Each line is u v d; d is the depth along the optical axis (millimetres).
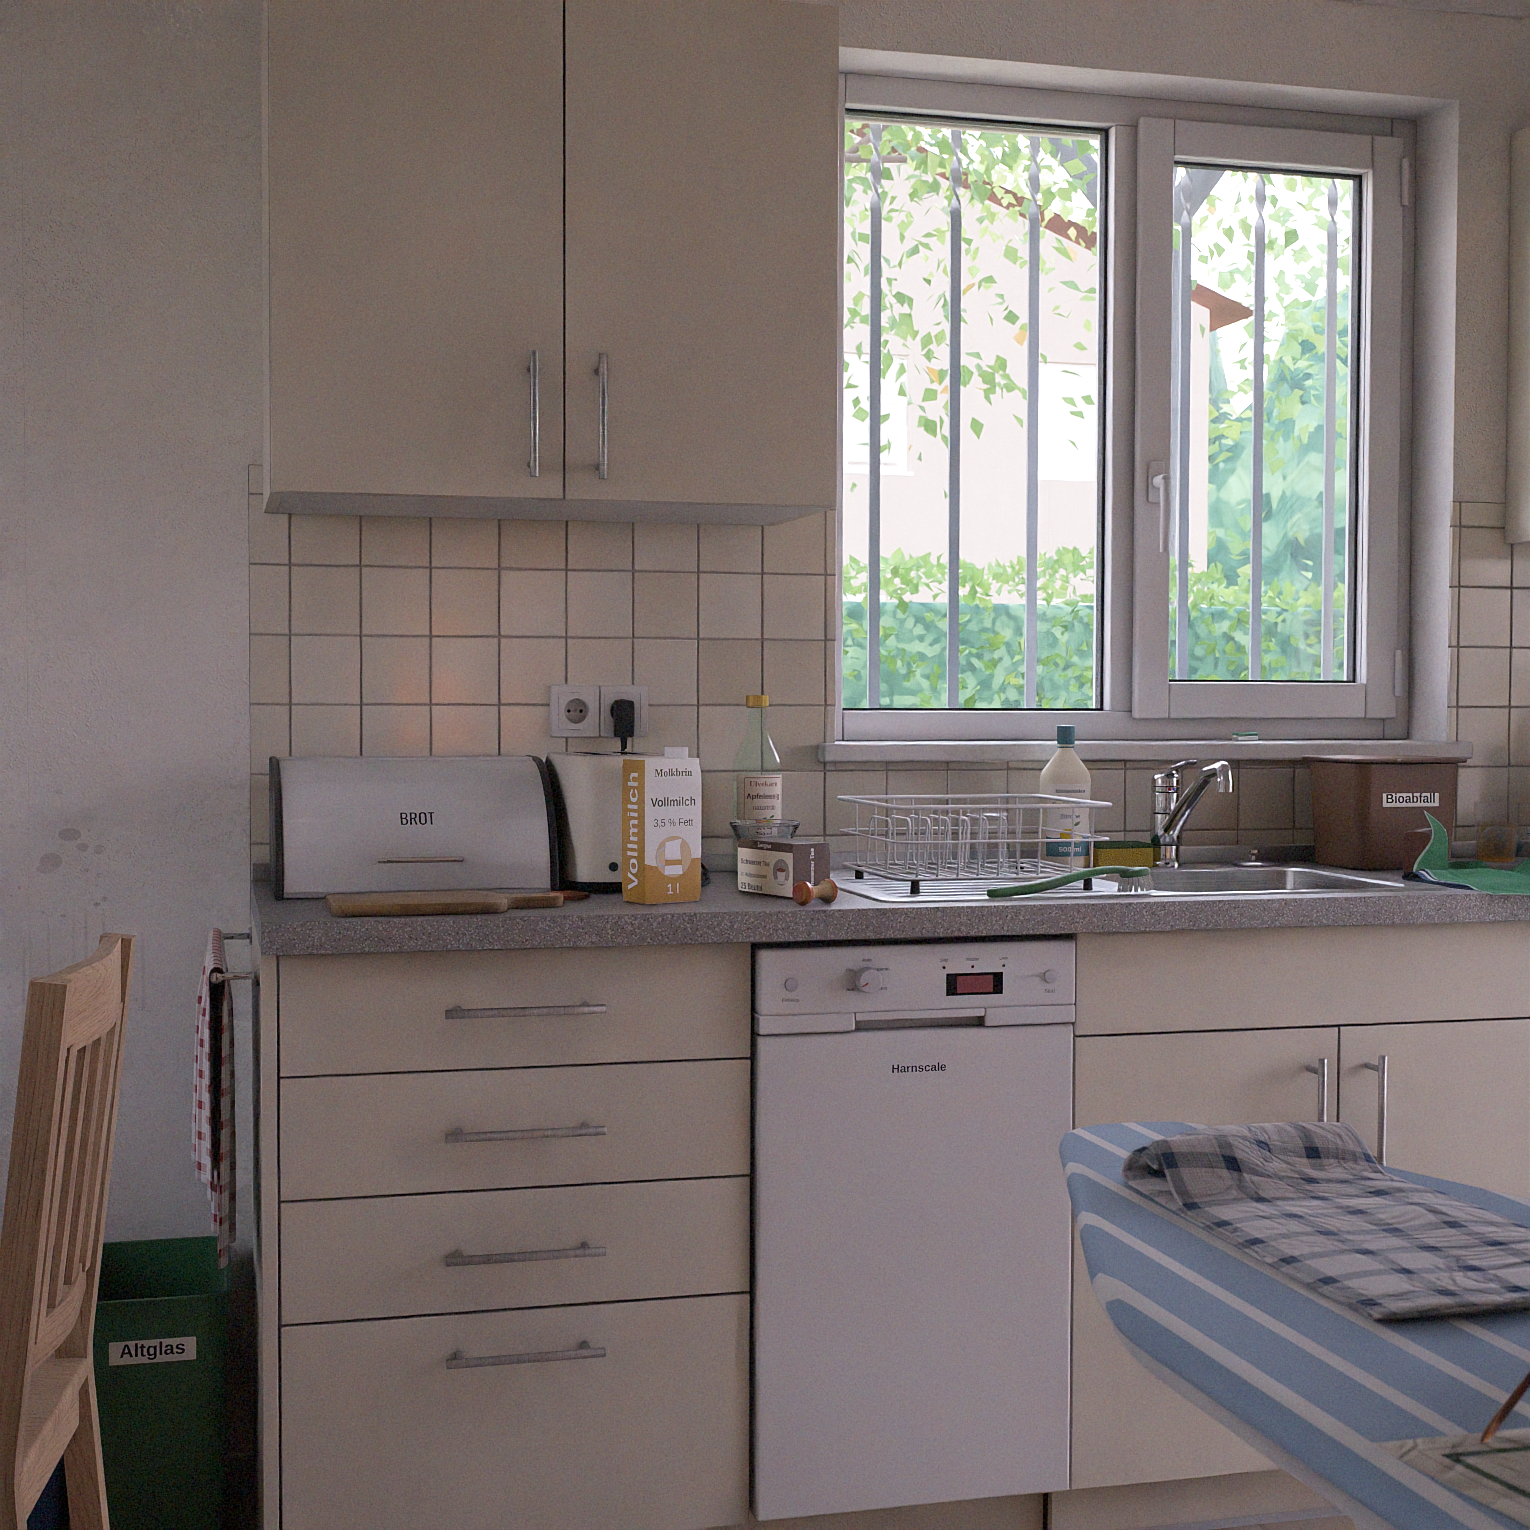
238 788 3102
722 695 3287
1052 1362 2850
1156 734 3616
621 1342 2706
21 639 3018
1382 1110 2930
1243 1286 1087
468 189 2821
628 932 2649
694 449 2913
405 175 2799
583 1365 2694
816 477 2960
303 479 2779
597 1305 2696
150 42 3035
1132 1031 2876
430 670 3172
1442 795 3364
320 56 2766
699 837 2805
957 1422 2817
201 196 3061
